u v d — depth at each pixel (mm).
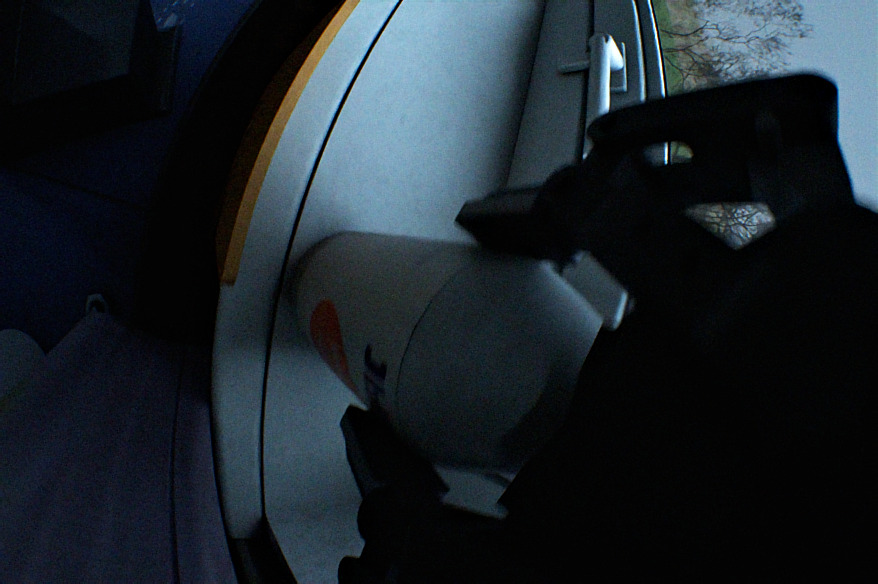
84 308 137
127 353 112
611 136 56
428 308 74
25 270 78
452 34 195
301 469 165
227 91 681
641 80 187
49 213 96
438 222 218
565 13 245
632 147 54
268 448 149
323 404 175
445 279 79
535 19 262
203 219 727
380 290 90
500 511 184
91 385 67
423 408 67
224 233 113
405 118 185
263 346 147
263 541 153
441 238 222
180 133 196
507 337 67
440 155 210
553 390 60
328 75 144
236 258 92
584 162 67
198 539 52
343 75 151
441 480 70
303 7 752
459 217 95
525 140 252
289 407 159
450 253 92
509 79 246
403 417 71
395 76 174
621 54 192
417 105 189
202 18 165
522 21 248
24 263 77
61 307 114
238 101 720
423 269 87
